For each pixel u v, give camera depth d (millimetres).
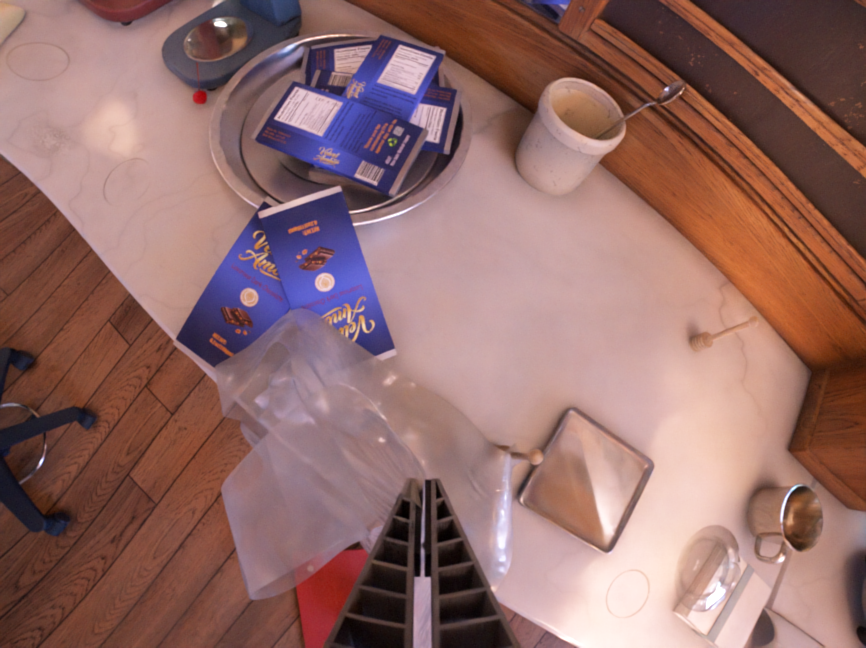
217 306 392
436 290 471
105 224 419
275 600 1113
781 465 498
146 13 496
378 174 424
